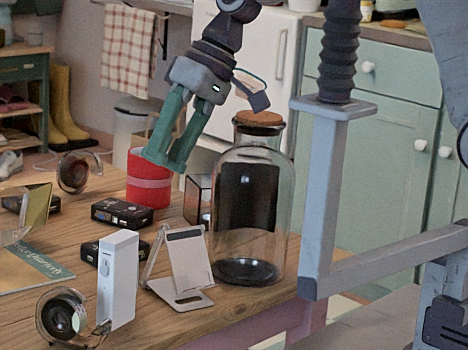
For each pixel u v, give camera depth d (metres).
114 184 1.887
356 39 0.859
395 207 3.210
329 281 0.935
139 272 1.500
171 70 1.270
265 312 1.547
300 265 0.929
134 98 4.279
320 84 0.868
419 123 3.081
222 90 1.303
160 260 1.551
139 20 3.832
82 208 1.748
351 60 0.857
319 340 1.494
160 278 1.460
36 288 1.418
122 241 1.282
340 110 0.851
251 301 1.432
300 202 3.468
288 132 3.465
